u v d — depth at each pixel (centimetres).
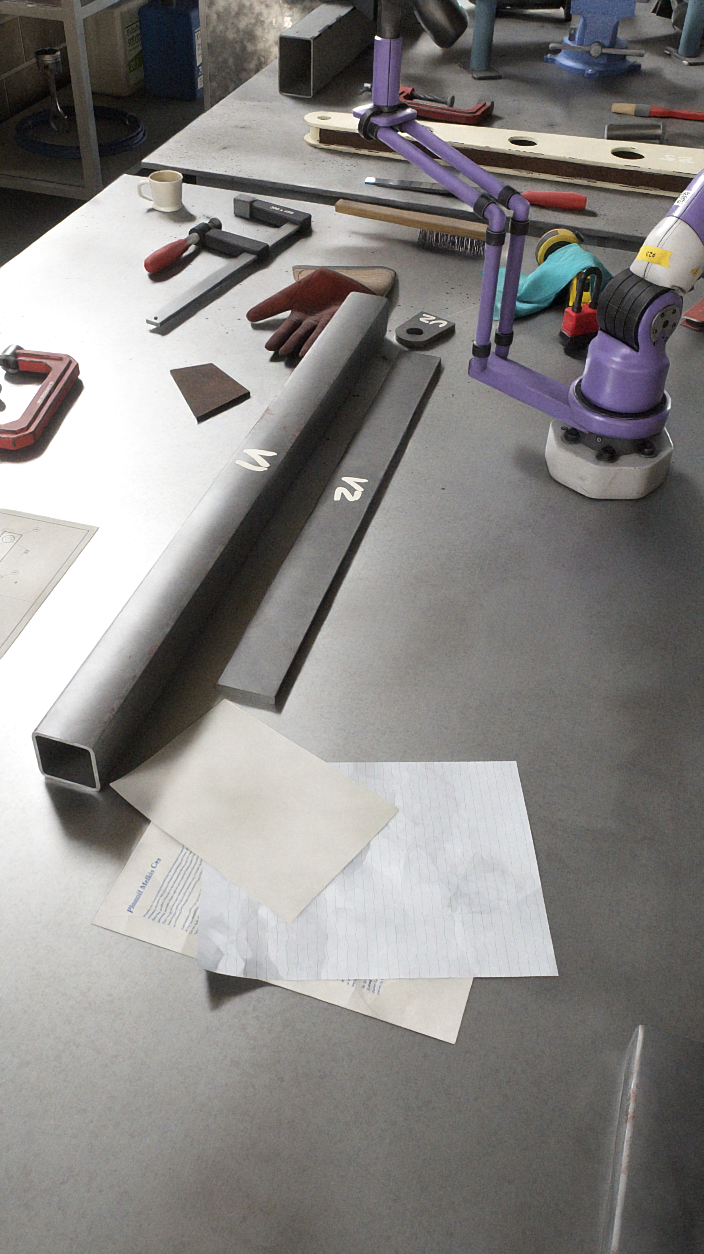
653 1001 82.2
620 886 89.7
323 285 160.7
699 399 148.2
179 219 188.3
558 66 261.7
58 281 169.3
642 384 122.5
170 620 103.3
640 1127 71.2
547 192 195.7
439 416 143.1
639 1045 75.5
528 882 89.6
